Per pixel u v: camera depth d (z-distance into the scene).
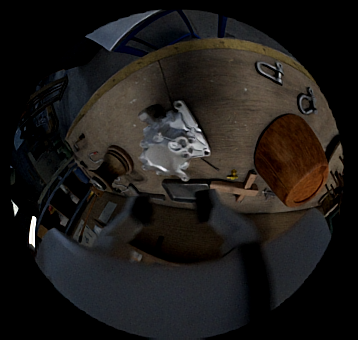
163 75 0.157
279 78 0.058
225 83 0.138
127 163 0.397
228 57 0.087
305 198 0.103
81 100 0.980
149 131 0.210
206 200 0.056
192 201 0.477
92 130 0.336
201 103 0.190
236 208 0.459
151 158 0.192
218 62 0.105
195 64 0.122
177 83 0.166
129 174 0.505
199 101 0.188
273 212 0.399
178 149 0.164
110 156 0.348
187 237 0.479
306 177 0.075
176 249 0.440
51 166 3.395
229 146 0.247
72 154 0.617
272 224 0.360
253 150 0.227
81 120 0.301
